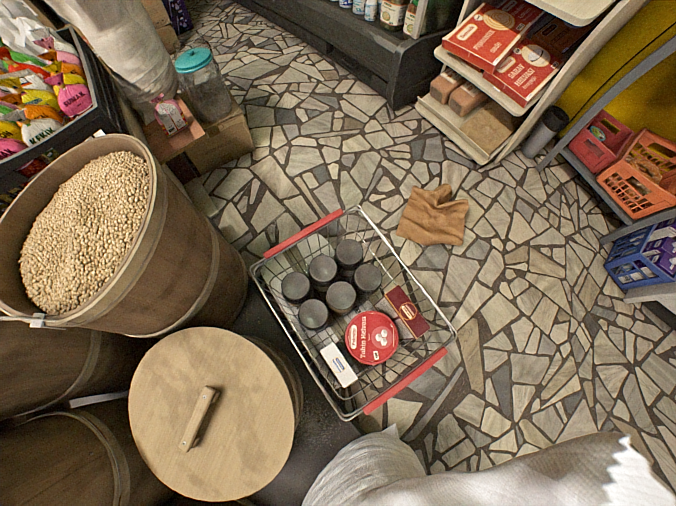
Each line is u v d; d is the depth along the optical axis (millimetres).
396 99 1206
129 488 408
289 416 470
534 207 1108
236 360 509
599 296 940
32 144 427
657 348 845
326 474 537
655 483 165
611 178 867
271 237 1037
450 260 1007
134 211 392
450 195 1060
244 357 512
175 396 474
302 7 1222
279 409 475
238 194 1110
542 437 737
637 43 810
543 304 936
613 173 848
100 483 368
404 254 1015
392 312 627
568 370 828
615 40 841
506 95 819
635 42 811
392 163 1178
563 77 715
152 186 370
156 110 718
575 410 766
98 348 518
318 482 540
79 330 471
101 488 366
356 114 1292
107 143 429
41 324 280
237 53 1527
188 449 405
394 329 627
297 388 657
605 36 659
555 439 731
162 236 392
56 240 375
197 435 443
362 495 370
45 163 475
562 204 1119
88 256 347
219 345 519
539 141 1097
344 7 1230
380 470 442
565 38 742
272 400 481
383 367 863
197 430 424
